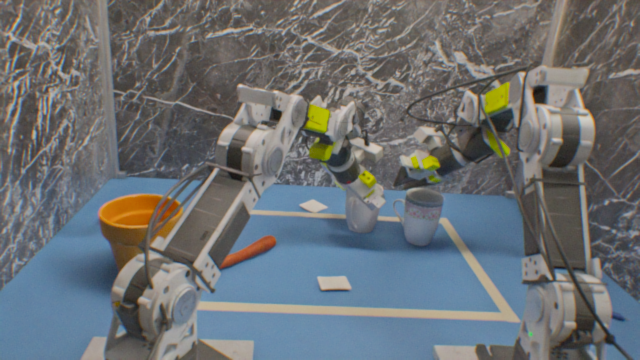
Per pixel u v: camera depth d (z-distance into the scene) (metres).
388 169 1.383
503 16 1.249
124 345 0.571
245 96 0.667
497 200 1.394
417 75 1.291
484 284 0.956
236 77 1.267
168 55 1.238
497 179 1.413
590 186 1.100
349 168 0.976
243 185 0.641
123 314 0.525
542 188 0.638
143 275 0.539
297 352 0.732
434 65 1.284
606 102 1.060
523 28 1.263
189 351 0.585
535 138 0.643
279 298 0.859
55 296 0.815
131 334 0.549
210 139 1.322
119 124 1.294
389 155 1.368
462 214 1.278
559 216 0.631
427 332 0.801
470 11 1.240
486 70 1.297
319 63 1.266
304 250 1.030
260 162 0.651
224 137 0.658
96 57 1.186
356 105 0.907
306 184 1.385
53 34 0.960
